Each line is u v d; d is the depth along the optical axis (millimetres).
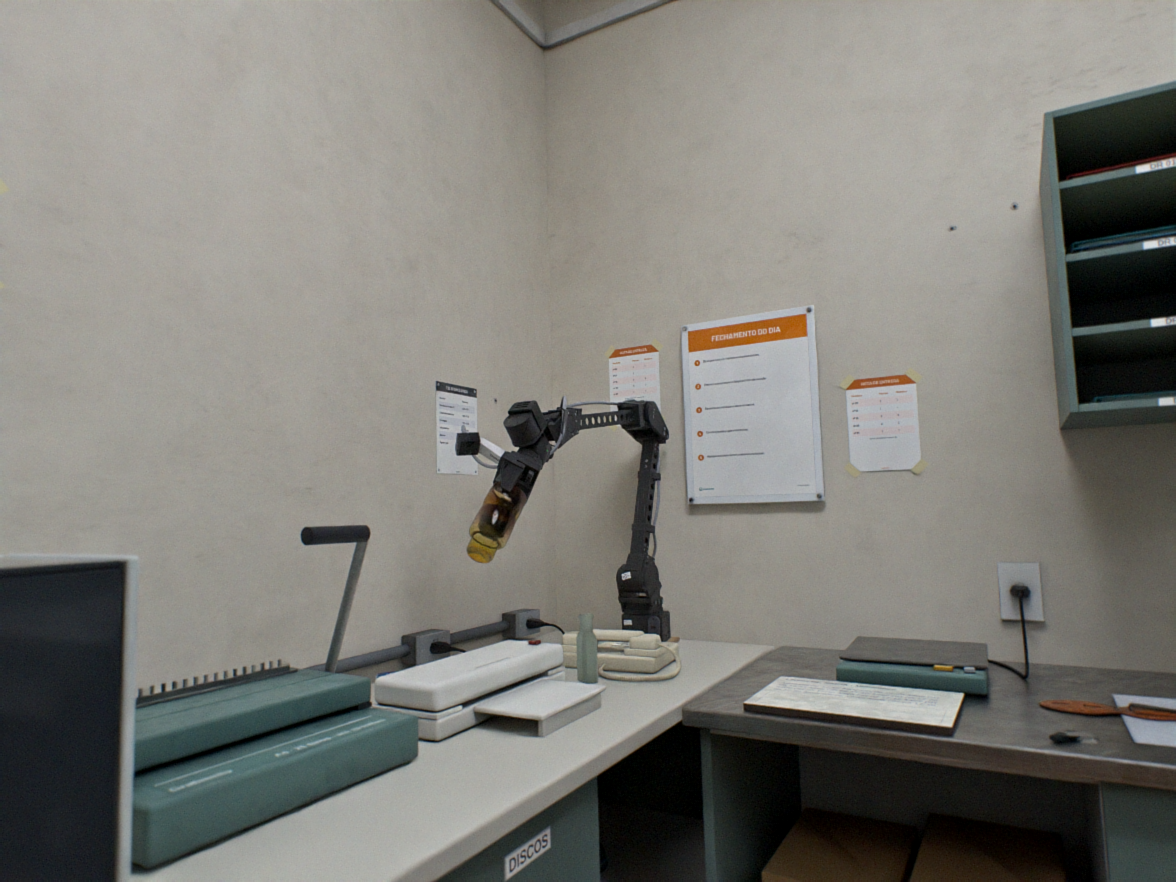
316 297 1418
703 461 1859
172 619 1137
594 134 2109
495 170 1958
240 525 1247
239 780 772
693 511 1884
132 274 1121
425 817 808
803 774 1680
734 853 1299
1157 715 1086
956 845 1268
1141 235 1178
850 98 1755
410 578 1584
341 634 1101
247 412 1273
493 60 1985
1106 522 1453
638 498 1831
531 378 2037
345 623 1101
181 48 1215
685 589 1881
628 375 2001
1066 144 1327
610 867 1538
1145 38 1473
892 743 1063
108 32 1115
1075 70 1529
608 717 1176
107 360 1081
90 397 1058
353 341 1491
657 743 1835
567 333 2110
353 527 1067
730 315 1869
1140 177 1183
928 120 1665
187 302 1194
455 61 1842
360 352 1505
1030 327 1539
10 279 983
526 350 2025
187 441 1178
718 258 1895
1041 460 1514
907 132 1686
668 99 1998
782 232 1816
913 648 1439
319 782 855
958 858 1222
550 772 936
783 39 1847
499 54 2011
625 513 1980
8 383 973
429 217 1717
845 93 1762
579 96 2143
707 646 1750
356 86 1546
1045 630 1491
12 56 1003
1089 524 1466
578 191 2123
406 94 1678
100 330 1076
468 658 1258
